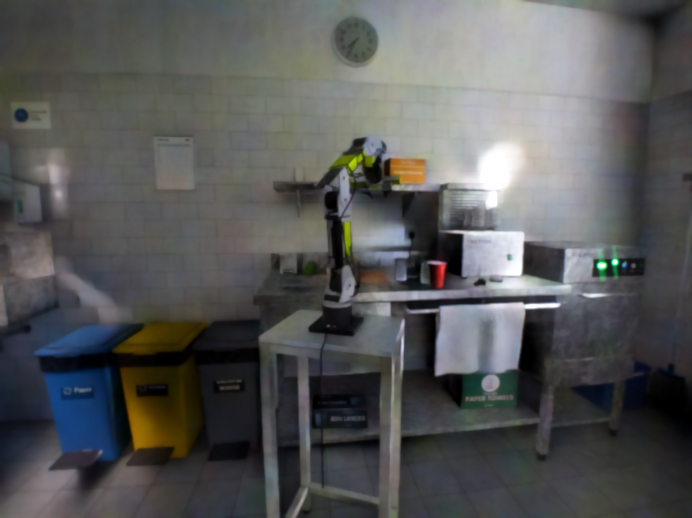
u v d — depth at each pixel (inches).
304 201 73.56
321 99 71.37
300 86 70.50
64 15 63.07
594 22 77.01
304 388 46.85
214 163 70.20
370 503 46.09
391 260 77.45
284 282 58.76
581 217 82.74
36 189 64.81
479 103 75.86
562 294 56.29
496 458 61.27
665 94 77.62
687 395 72.69
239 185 71.40
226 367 59.70
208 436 61.39
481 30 73.88
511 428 70.20
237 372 60.15
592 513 48.70
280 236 73.83
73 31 63.64
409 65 72.83
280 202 72.93
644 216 84.01
